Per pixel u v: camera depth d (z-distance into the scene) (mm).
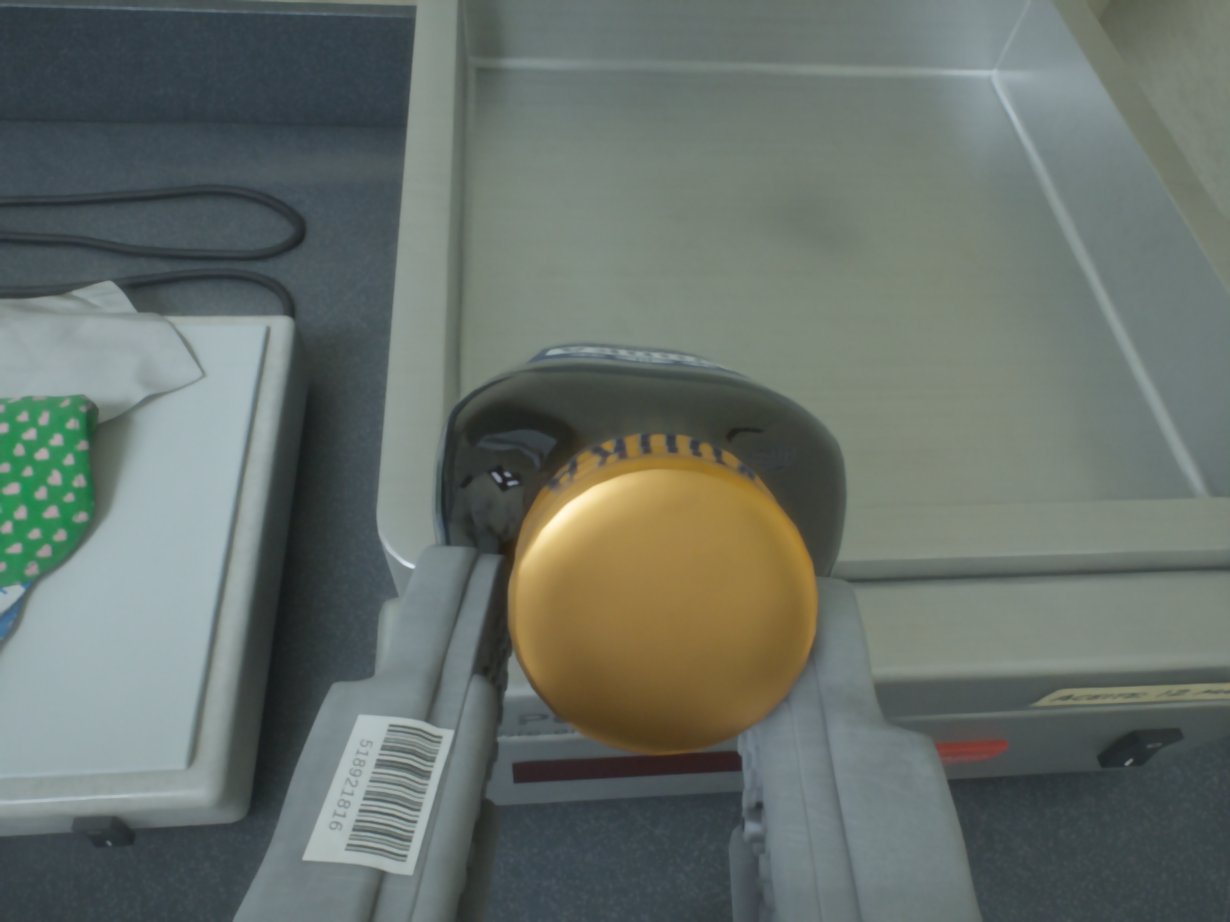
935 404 430
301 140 734
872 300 465
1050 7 523
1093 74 485
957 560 315
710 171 512
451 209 397
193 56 687
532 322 440
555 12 528
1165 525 325
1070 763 450
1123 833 477
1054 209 515
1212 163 616
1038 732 384
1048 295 477
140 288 635
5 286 628
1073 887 461
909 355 446
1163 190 435
